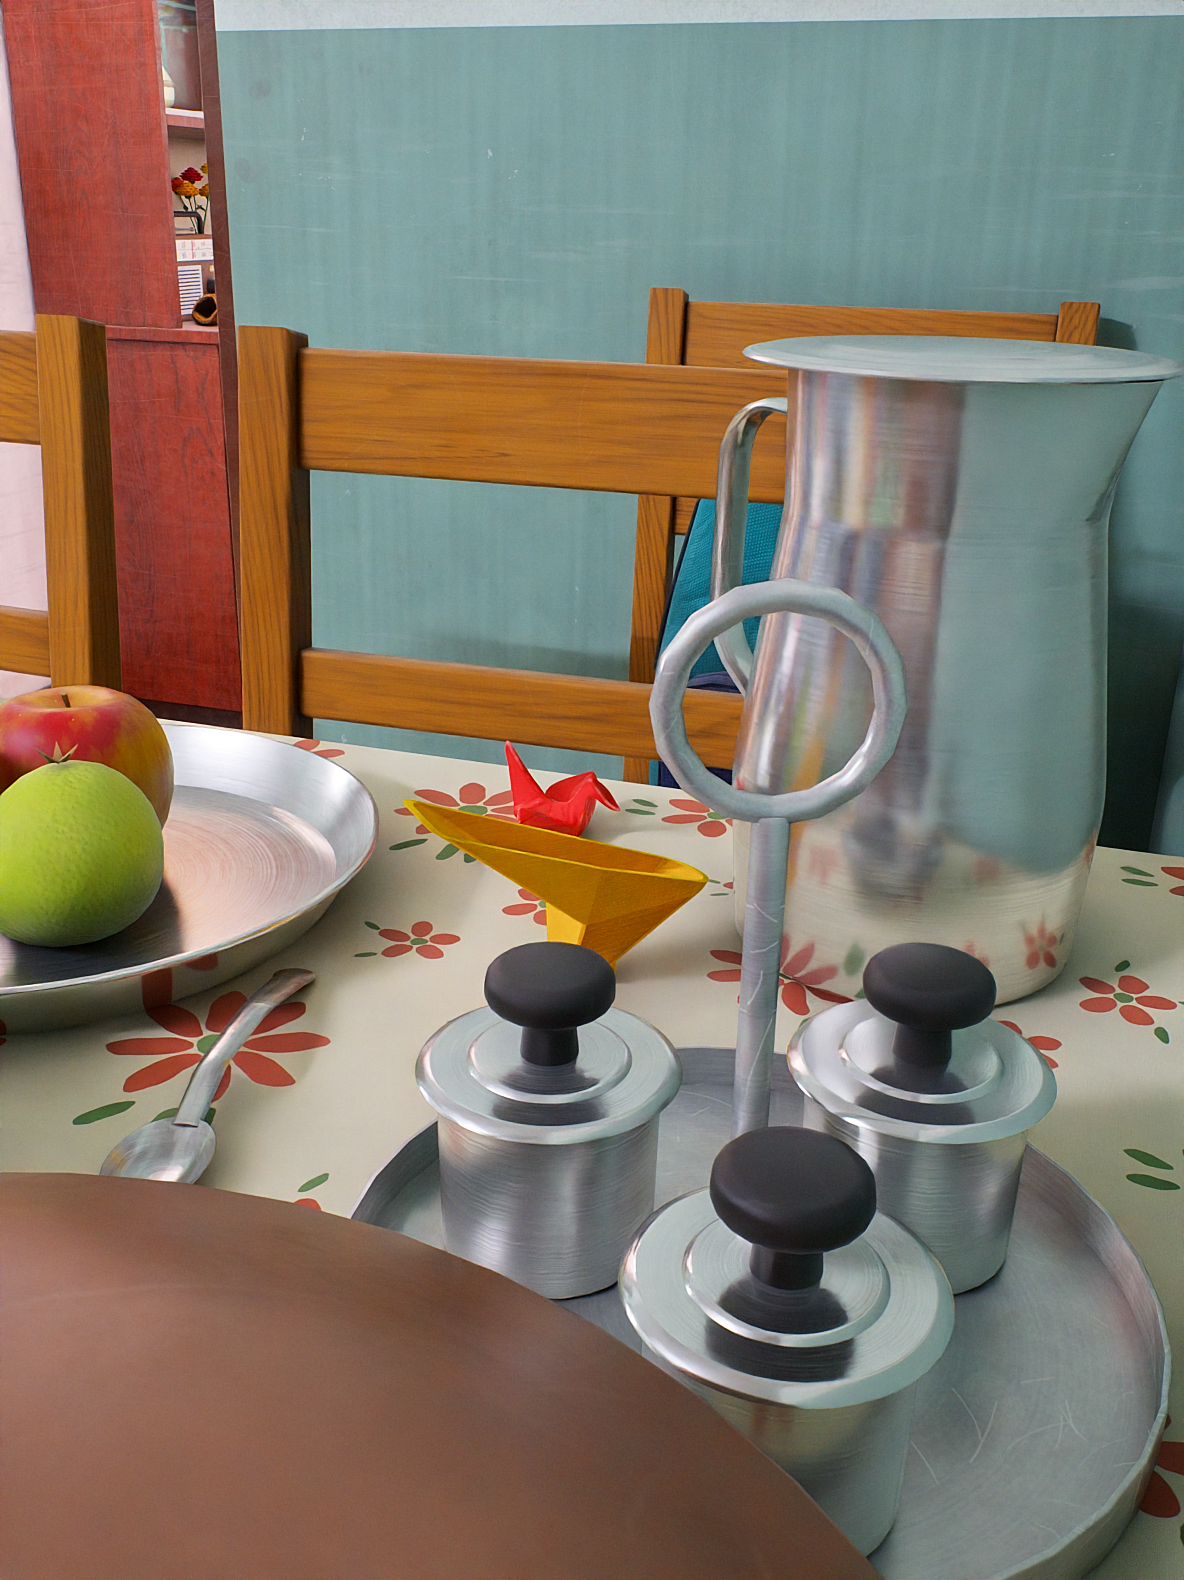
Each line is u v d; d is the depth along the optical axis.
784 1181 0.260
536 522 1.483
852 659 0.440
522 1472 0.139
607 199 1.354
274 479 0.812
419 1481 0.135
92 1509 0.129
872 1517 0.269
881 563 0.430
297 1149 0.396
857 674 0.440
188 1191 0.201
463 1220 0.337
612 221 1.359
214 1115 0.410
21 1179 0.201
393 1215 0.364
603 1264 0.336
